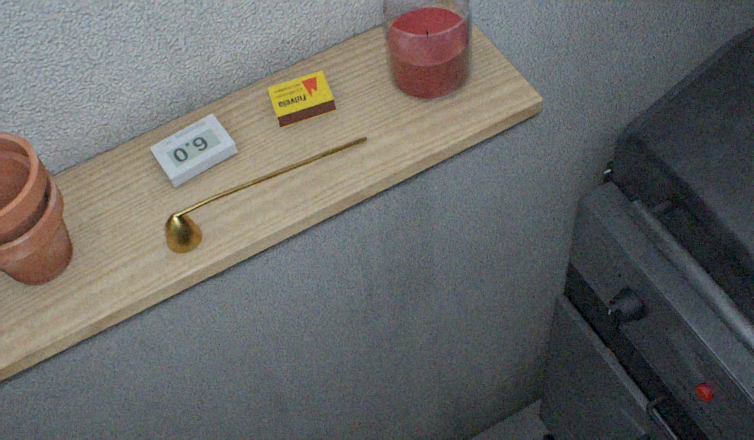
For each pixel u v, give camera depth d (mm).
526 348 1728
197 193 799
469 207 1239
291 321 1232
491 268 1407
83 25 731
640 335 1261
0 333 740
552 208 1359
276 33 838
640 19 1107
